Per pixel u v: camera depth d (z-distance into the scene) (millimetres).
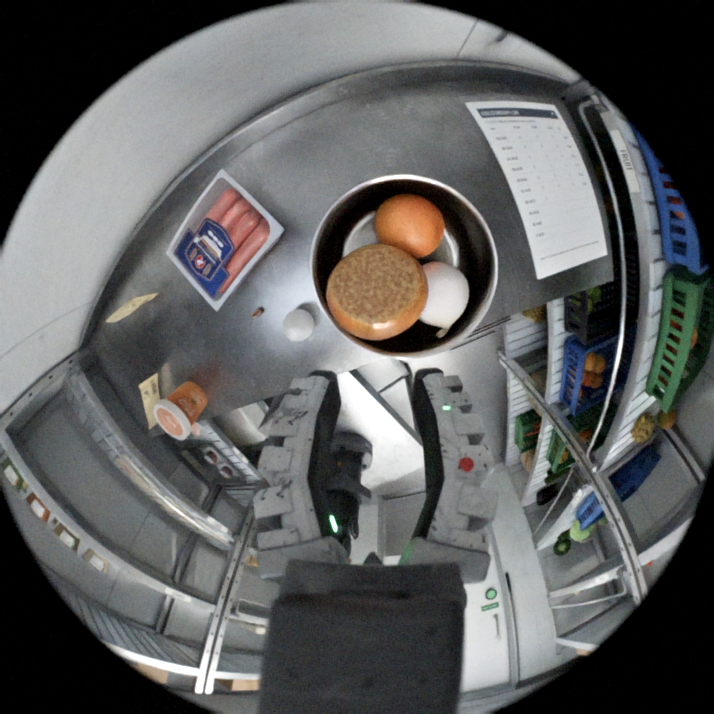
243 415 1185
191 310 336
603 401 682
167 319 347
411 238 201
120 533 487
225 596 541
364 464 676
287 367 378
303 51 65
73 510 300
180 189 206
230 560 674
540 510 1156
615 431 322
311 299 319
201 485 1106
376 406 619
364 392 599
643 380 226
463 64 79
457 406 81
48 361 234
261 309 331
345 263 212
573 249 225
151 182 163
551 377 667
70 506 295
